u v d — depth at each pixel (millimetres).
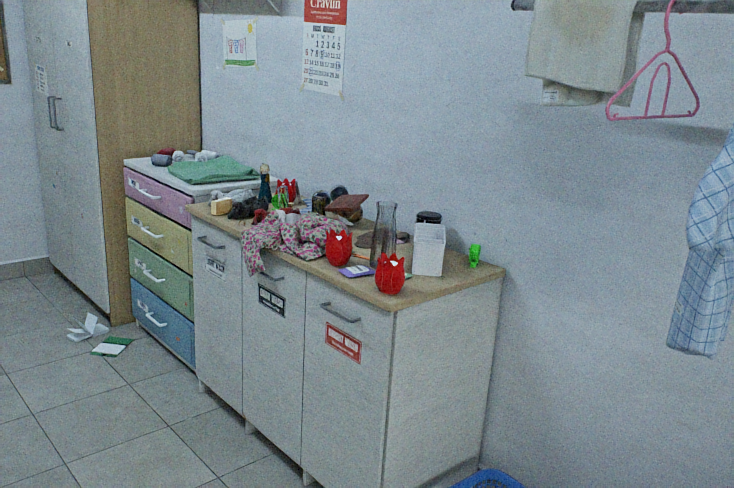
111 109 3082
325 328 2000
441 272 1949
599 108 1738
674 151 1609
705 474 1691
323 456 2136
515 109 1938
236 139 3183
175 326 2978
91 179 3186
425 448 2039
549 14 1456
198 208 2517
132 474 2303
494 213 2064
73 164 3354
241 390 2500
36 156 3866
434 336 1904
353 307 1875
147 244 3062
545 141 1880
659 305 1706
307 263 1991
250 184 2806
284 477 2335
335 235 2002
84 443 2456
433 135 2203
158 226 2929
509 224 2027
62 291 3804
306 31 2622
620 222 1748
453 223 2203
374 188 2477
